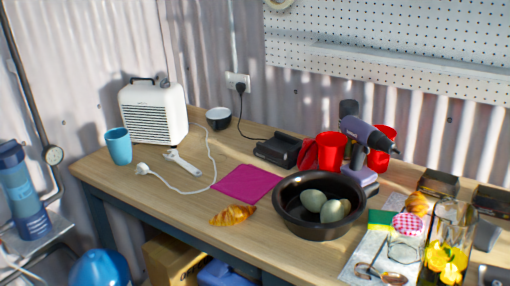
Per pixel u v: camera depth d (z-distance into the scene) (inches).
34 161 53.23
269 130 61.65
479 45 40.58
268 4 51.28
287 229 42.40
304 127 59.63
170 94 54.91
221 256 44.27
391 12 44.40
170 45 68.14
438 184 44.39
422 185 45.54
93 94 58.64
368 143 41.96
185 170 53.42
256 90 62.38
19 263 54.37
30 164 52.97
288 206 44.46
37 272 56.63
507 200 42.81
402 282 34.93
